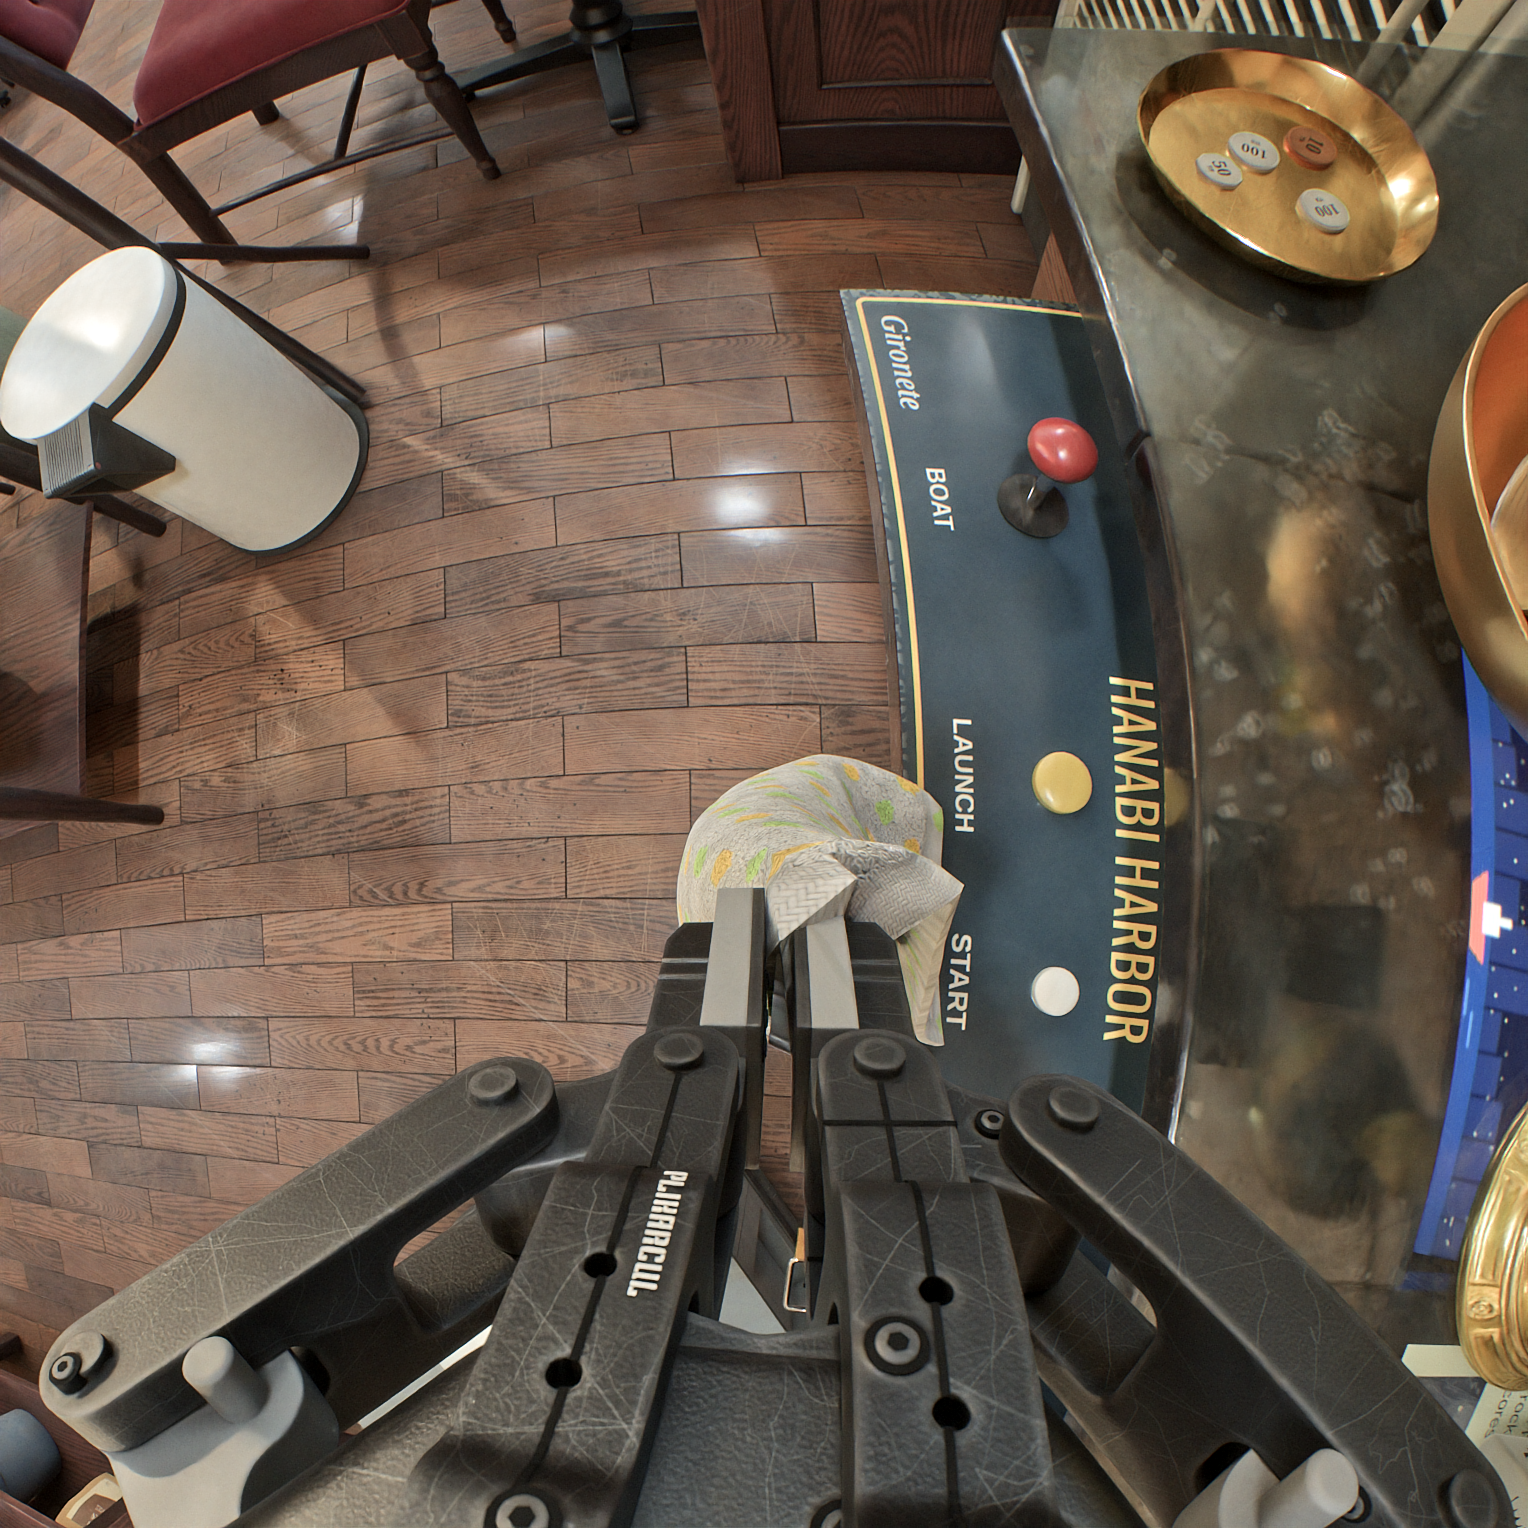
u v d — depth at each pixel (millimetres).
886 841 290
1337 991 174
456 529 812
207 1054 1172
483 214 627
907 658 276
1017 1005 299
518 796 887
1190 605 162
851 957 90
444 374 744
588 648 804
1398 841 146
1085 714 250
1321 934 173
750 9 229
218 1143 1209
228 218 732
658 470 703
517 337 694
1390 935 157
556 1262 55
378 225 676
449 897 956
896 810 288
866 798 285
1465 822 127
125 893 1158
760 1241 826
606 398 690
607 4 334
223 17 290
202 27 301
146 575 991
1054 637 244
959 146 337
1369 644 128
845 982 80
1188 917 199
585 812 863
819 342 570
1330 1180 189
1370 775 145
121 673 1055
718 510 696
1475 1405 159
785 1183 888
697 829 201
